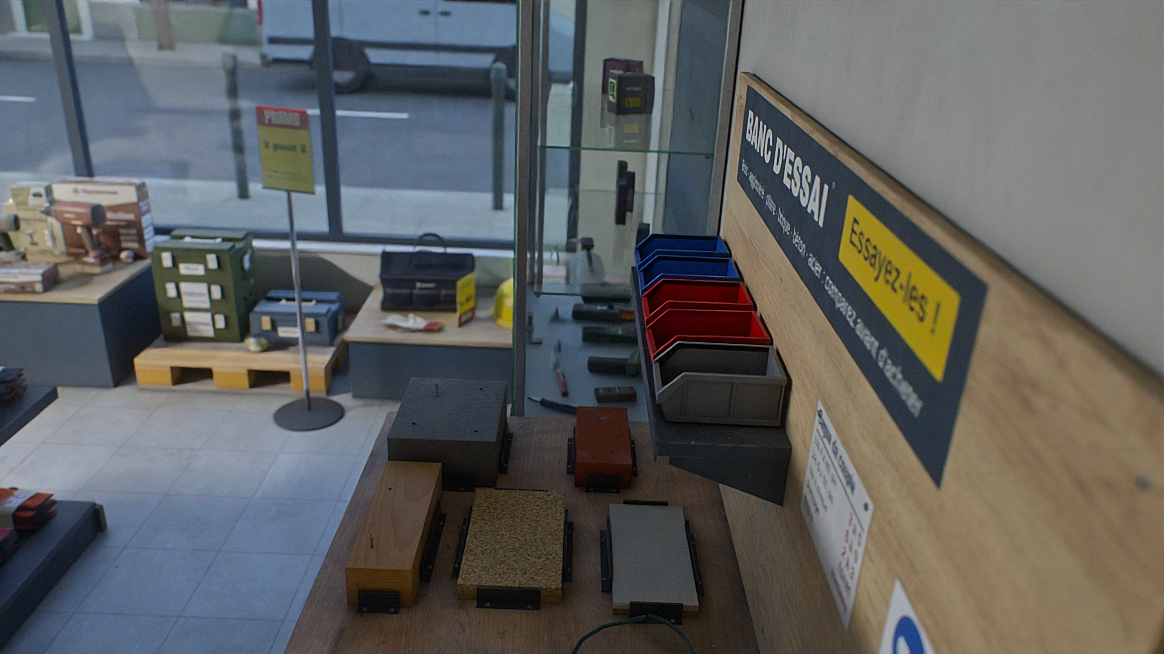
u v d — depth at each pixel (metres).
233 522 2.950
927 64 0.795
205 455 3.321
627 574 1.397
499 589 1.345
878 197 0.840
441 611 1.336
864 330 0.865
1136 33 0.496
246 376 3.743
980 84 0.687
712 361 1.235
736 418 1.160
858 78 0.991
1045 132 0.588
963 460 0.639
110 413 3.578
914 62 0.826
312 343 3.902
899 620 0.742
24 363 3.726
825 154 1.027
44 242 4.015
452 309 3.919
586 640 1.293
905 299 0.761
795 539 1.090
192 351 3.810
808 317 1.073
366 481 1.649
